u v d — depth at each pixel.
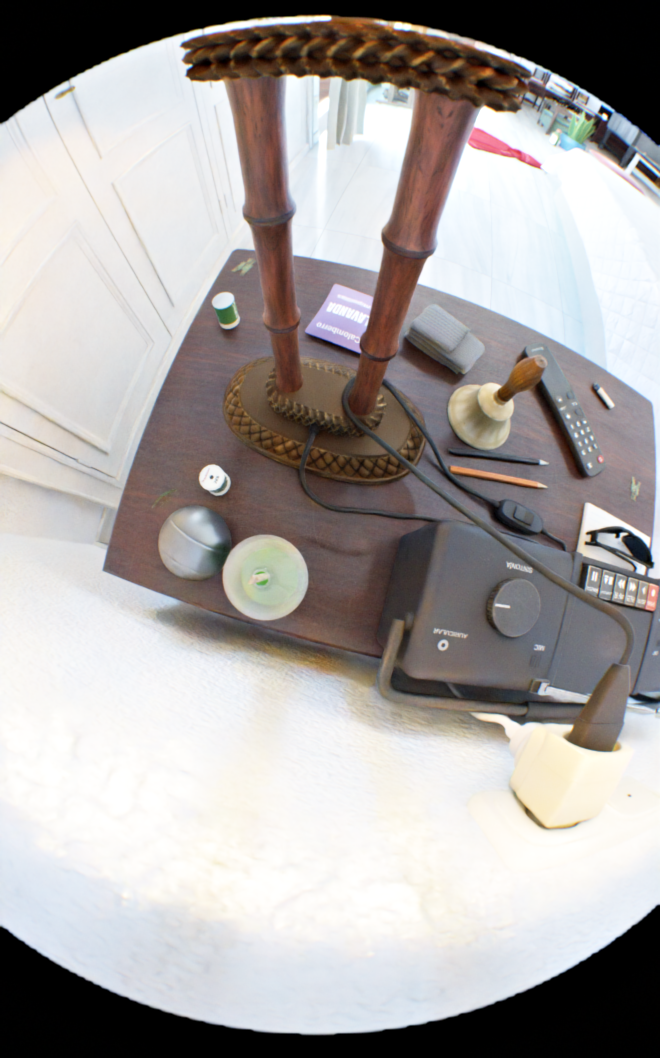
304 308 0.456
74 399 0.665
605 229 0.701
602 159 0.683
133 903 0.056
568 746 0.138
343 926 0.069
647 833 0.089
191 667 0.320
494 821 0.140
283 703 0.302
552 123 1.131
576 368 0.455
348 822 0.146
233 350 0.449
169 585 0.422
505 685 0.270
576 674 0.269
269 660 0.429
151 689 0.242
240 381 0.420
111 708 0.189
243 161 0.108
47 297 0.453
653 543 0.583
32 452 0.571
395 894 0.090
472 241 1.111
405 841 0.132
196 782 0.149
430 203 0.113
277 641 0.544
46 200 0.298
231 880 0.087
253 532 0.428
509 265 1.102
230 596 0.422
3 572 0.340
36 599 0.315
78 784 0.107
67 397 0.638
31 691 0.158
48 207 0.312
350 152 1.174
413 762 0.232
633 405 0.453
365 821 0.148
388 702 0.375
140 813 0.109
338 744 0.244
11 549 0.463
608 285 0.770
